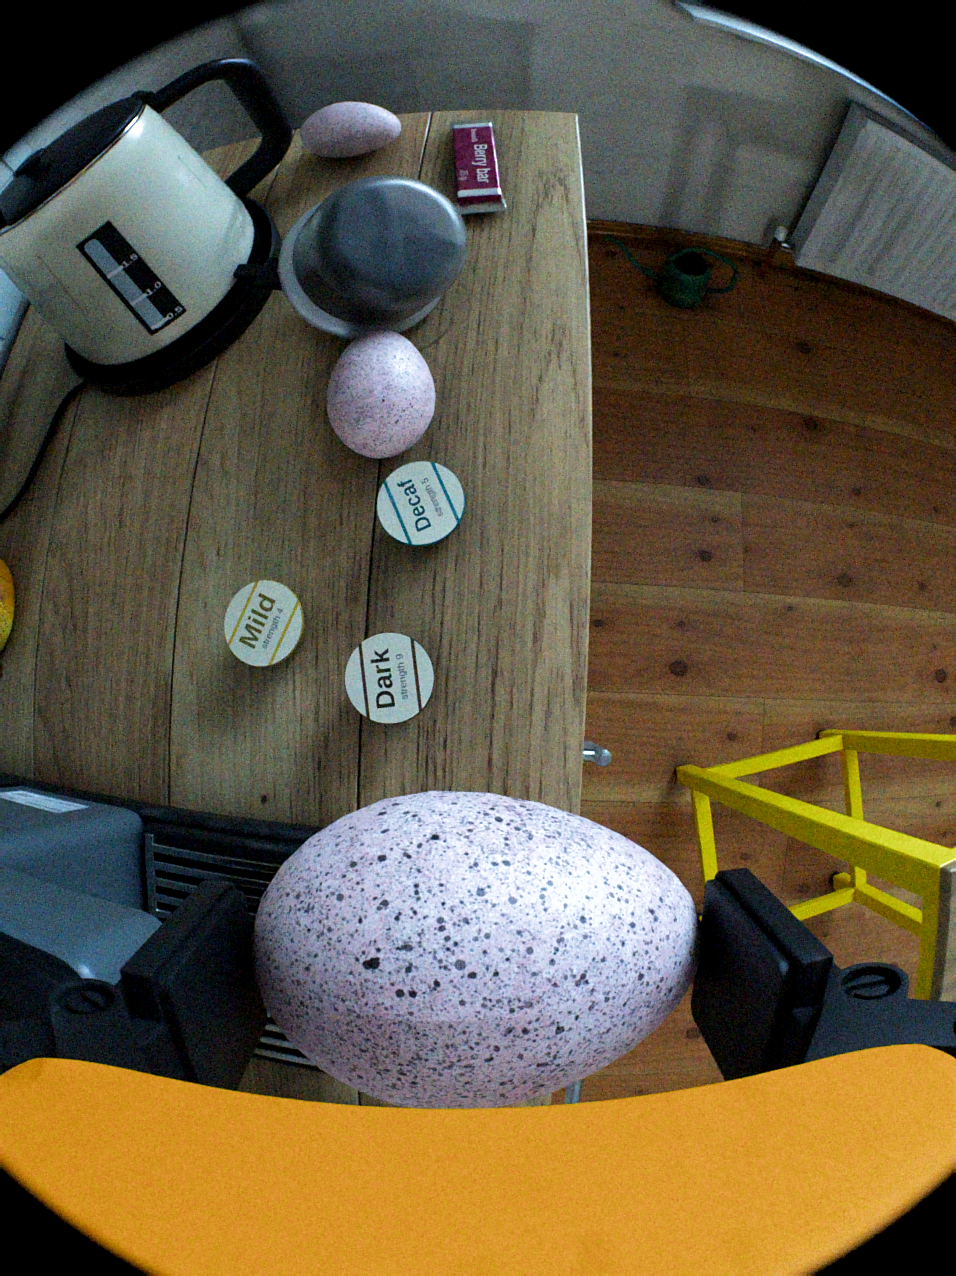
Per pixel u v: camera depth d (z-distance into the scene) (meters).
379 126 0.371
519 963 0.089
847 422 1.250
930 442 1.234
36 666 0.402
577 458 0.387
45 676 0.401
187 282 0.338
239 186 0.354
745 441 1.261
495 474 0.389
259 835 0.354
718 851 1.216
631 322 1.291
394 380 0.337
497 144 0.407
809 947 0.080
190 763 0.390
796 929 0.086
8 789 0.332
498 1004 0.087
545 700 0.379
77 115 0.319
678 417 1.272
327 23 0.570
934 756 0.765
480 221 0.402
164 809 0.364
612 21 0.564
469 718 0.381
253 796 0.386
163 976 0.079
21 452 0.415
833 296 1.269
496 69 0.765
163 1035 0.075
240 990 0.104
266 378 0.403
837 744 1.085
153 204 0.266
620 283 1.299
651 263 1.299
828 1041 0.060
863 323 1.260
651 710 1.242
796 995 0.076
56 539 0.407
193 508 0.400
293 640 0.360
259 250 0.390
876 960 1.172
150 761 0.391
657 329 1.287
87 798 0.364
